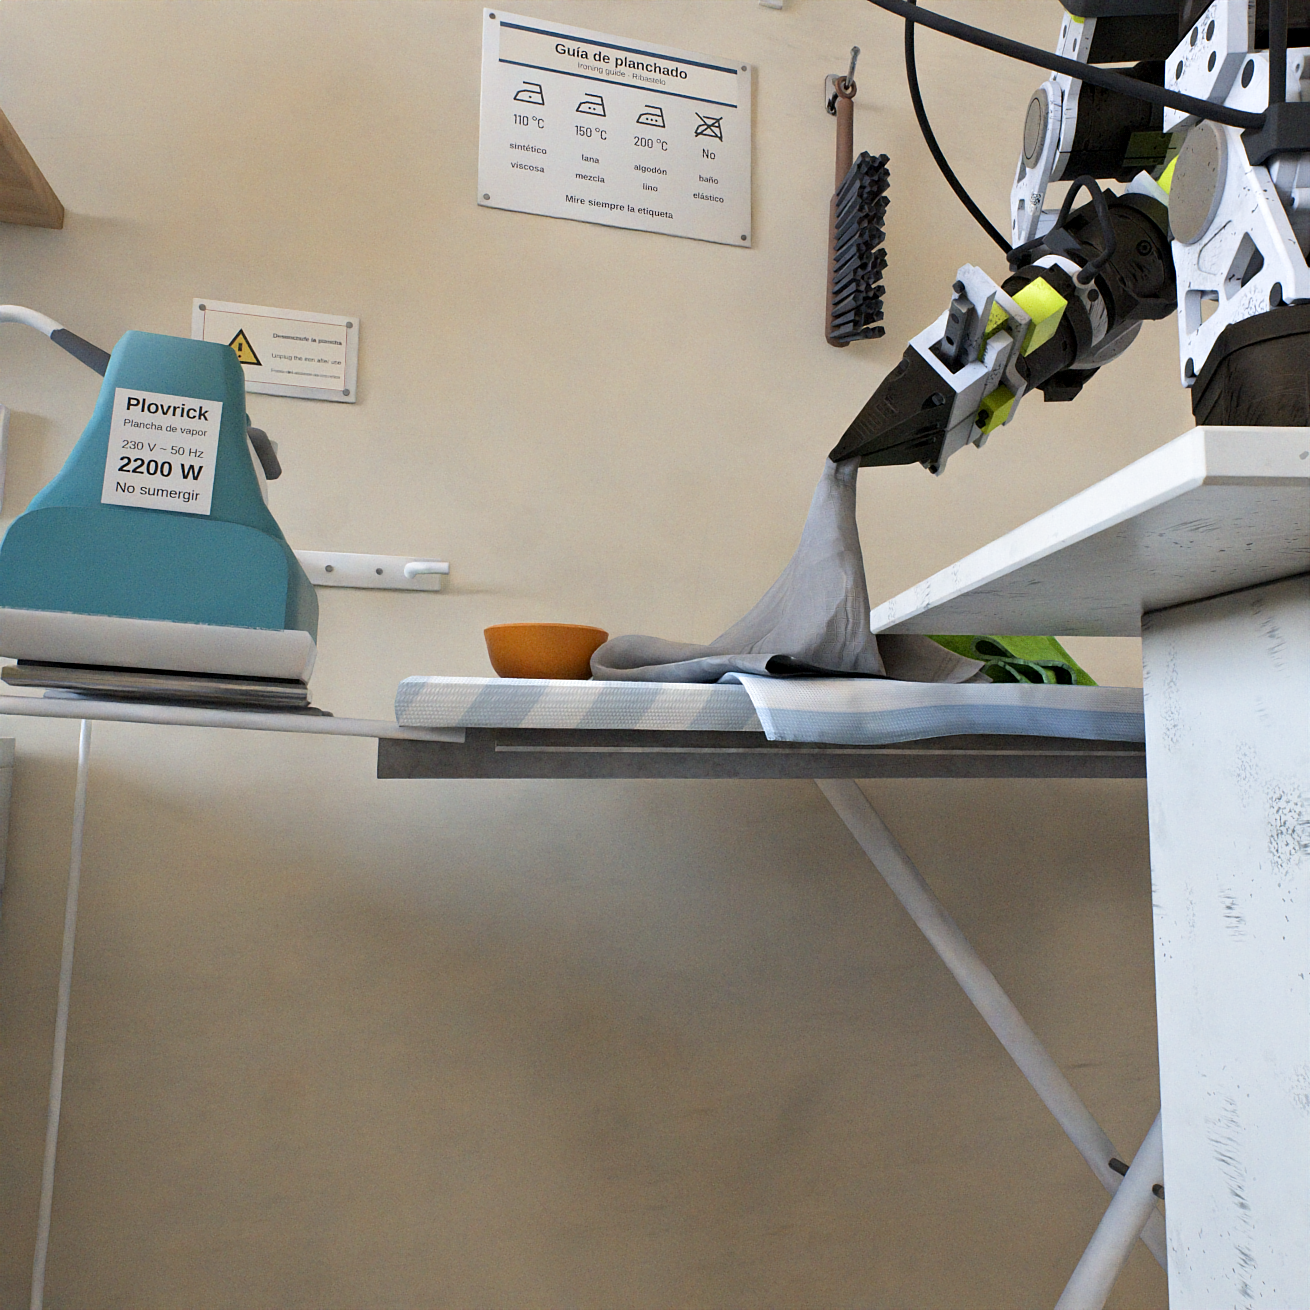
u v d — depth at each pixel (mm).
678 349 875
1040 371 520
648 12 901
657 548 851
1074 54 509
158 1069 707
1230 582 294
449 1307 744
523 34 861
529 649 506
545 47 866
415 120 830
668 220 882
